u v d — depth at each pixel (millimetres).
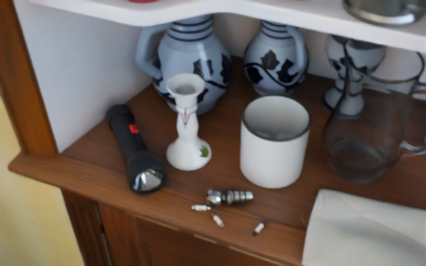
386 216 683
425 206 720
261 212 711
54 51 694
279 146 676
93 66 771
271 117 762
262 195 732
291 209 715
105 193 733
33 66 675
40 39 665
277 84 835
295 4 586
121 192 735
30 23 642
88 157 784
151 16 578
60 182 749
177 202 723
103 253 920
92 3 588
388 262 627
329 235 660
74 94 762
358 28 560
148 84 909
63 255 1035
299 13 576
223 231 688
